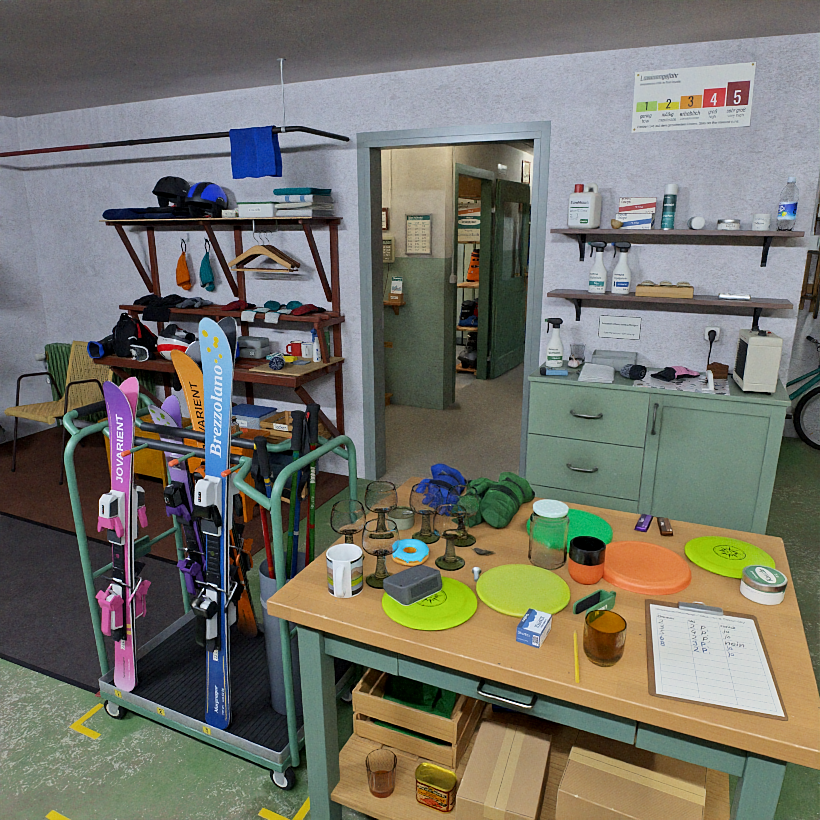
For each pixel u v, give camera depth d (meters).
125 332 3.866
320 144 3.569
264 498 1.540
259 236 3.663
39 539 3.240
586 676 1.166
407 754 1.680
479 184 6.268
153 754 1.918
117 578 1.920
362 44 2.781
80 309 4.714
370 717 1.809
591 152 3.005
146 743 1.960
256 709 1.915
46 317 4.896
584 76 2.931
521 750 1.541
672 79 2.787
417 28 2.552
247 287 4.031
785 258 2.790
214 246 3.804
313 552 1.827
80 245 4.544
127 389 1.873
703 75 2.734
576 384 2.881
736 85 2.694
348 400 3.938
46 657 2.345
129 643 1.951
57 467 4.214
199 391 1.867
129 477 1.867
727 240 2.866
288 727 1.714
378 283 3.734
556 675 1.169
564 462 3.014
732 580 1.478
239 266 3.983
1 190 4.465
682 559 1.532
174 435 1.949
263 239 3.888
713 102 2.745
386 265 5.385
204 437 1.896
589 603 1.370
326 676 1.479
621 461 2.900
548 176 3.113
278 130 3.119
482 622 1.329
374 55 2.966
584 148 3.013
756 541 1.660
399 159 5.095
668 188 2.811
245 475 1.611
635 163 2.940
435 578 1.396
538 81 3.018
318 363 3.674
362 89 3.385
